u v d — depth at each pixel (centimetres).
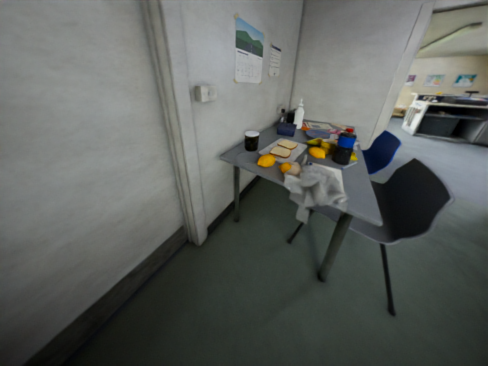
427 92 410.9
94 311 51.0
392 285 67.4
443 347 51.6
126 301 60.5
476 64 353.7
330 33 133.5
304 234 89.4
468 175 155.0
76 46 34.9
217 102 69.6
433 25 191.9
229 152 81.3
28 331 38.7
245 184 118.2
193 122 58.8
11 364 37.4
